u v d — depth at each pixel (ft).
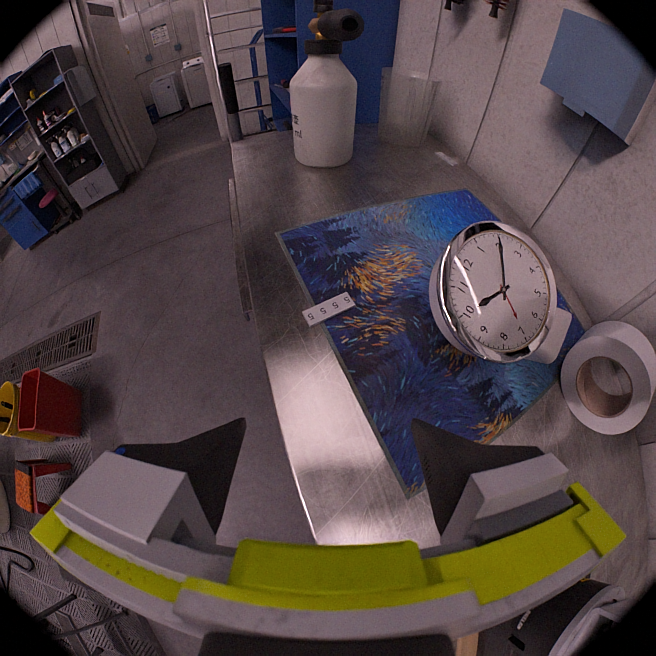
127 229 5.250
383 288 0.835
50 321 4.033
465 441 0.292
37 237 5.144
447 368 0.712
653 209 0.357
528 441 0.603
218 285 4.354
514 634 0.226
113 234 5.214
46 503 2.240
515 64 0.604
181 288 4.340
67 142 3.949
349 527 0.529
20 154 3.165
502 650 0.212
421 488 0.563
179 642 1.492
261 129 6.836
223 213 5.263
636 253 0.499
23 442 2.681
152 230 5.142
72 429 2.819
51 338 3.850
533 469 0.191
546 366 0.704
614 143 0.403
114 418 3.220
